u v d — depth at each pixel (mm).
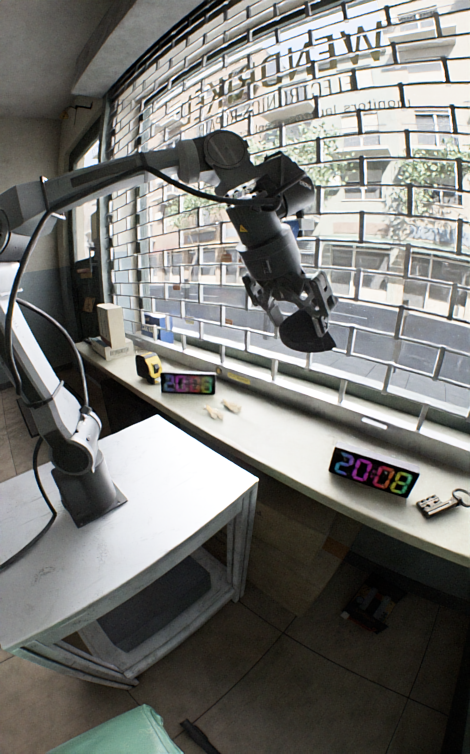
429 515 319
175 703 331
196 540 348
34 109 1182
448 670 287
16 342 242
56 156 1650
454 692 221
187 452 504
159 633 445
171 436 552
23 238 220
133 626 393
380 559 660
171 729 260
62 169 1627
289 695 352
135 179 228
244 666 446
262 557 613
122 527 330
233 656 477
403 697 268
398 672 342
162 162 217
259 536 627
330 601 623
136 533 324
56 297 2181
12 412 1631
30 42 513
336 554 568
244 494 414
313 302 352
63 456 289
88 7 426
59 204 195
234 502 396
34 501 345
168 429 576
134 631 382
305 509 551
